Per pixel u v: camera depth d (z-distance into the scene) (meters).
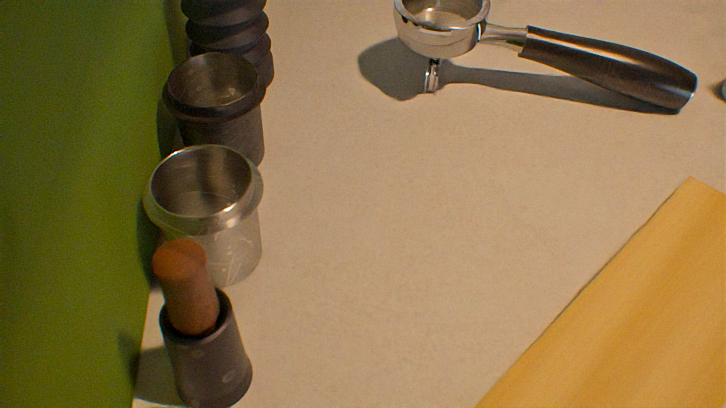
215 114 0.438
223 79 0.487
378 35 0.603
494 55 0.585
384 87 0.556
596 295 0.405
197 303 0.317
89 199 0.325
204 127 0.446
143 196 0.395
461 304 0.418
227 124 0.447
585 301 0.402
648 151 0.508
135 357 0.387
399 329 0.406
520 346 0.399
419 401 0.376
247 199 0.388
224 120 0.439
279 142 0.512
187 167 0.418
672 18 0.623
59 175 0.289
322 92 0.551
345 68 0.572
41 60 0.277
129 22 0.411
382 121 0.528
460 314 0.413
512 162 0.499
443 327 0.407
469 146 0.510
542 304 0.418
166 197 0.415
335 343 0.400
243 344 0.399
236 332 0.350
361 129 0.522
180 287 0.304
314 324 0.408
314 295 0.422
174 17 0.543
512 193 0.479
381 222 0.461
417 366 0.390
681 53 0.588
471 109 0.538
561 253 0.444
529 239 0.452
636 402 0.360
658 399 0.361
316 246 0.447
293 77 0.564
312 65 0.575
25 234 0.254
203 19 0.493
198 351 0.332
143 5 0.446
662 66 0.514
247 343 0.400
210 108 0.434
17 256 0.246
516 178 0.489
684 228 0.439
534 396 0.362
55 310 0.278
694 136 0.519
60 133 0.293
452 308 0.416
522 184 0.485
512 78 0.564
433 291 0.424
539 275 0.433
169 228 0.379
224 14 0.492
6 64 0.245
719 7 0.635
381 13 0.626
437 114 0.534
